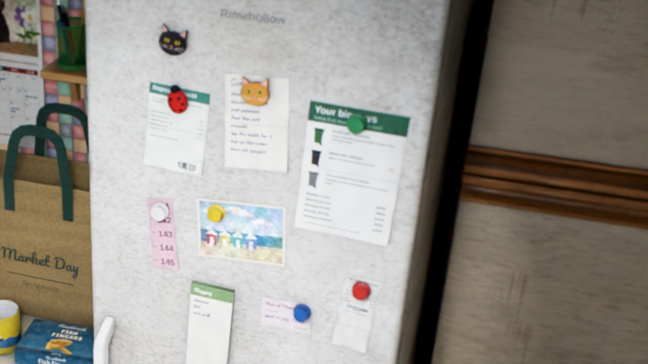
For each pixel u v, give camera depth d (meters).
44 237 2.472
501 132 1.859
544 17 1.741
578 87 1.774
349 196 1.731
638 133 1.774
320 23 1.612
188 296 1.950
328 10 1.598
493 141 1.872
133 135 1.829
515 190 1.890
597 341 1.980
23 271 2.541
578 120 1.800
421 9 1.546
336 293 1.829
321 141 1.704
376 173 1.695
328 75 1.647
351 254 1.782
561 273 1.942
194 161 1.806
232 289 1.906
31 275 2.538
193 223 1.870
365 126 1.659
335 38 1.615
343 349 1.879
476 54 2.070
